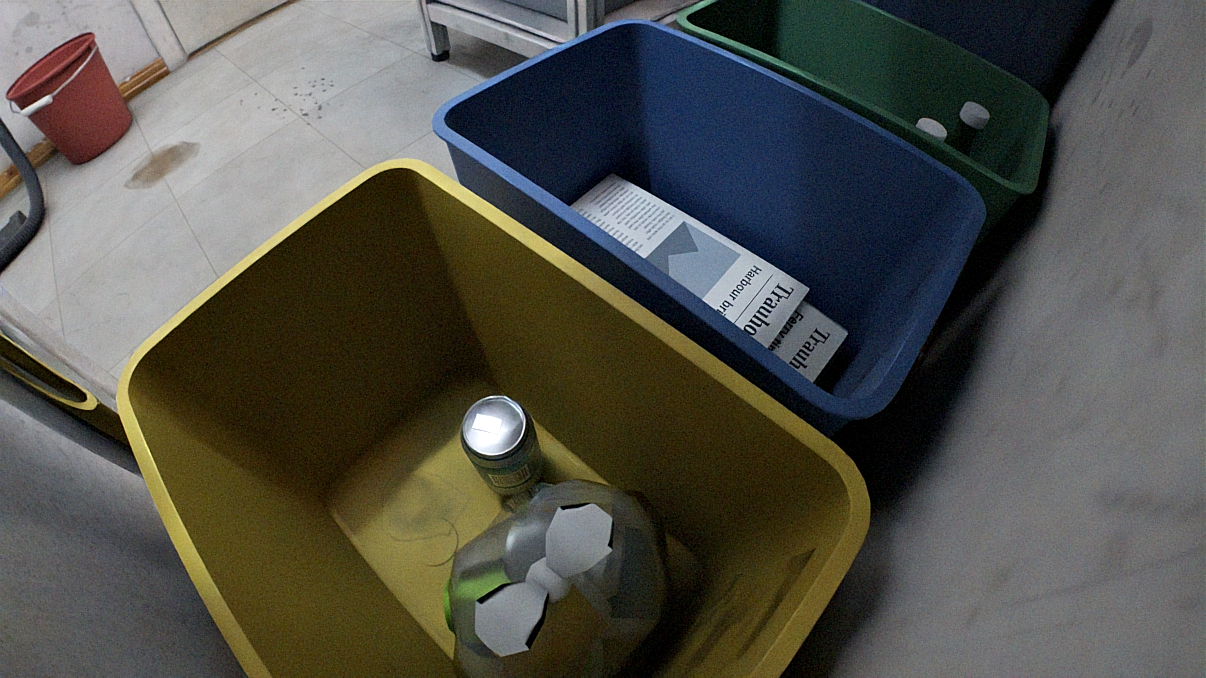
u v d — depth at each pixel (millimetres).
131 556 261
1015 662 102
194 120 983
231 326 330
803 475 256
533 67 441
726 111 484
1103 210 218
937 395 378
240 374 357
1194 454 79
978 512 188
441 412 566
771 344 499
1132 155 201
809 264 524
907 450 362
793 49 648
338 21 1200
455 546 486
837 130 406
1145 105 202
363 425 511
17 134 902
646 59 513
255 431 397
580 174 590
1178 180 140
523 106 463
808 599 199
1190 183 129
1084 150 302
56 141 870
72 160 935
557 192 580
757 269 539
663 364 289
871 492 381
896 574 227
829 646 236
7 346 187
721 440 296
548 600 268
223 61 1150
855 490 224
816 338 501
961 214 350
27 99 747
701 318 281
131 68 1075
